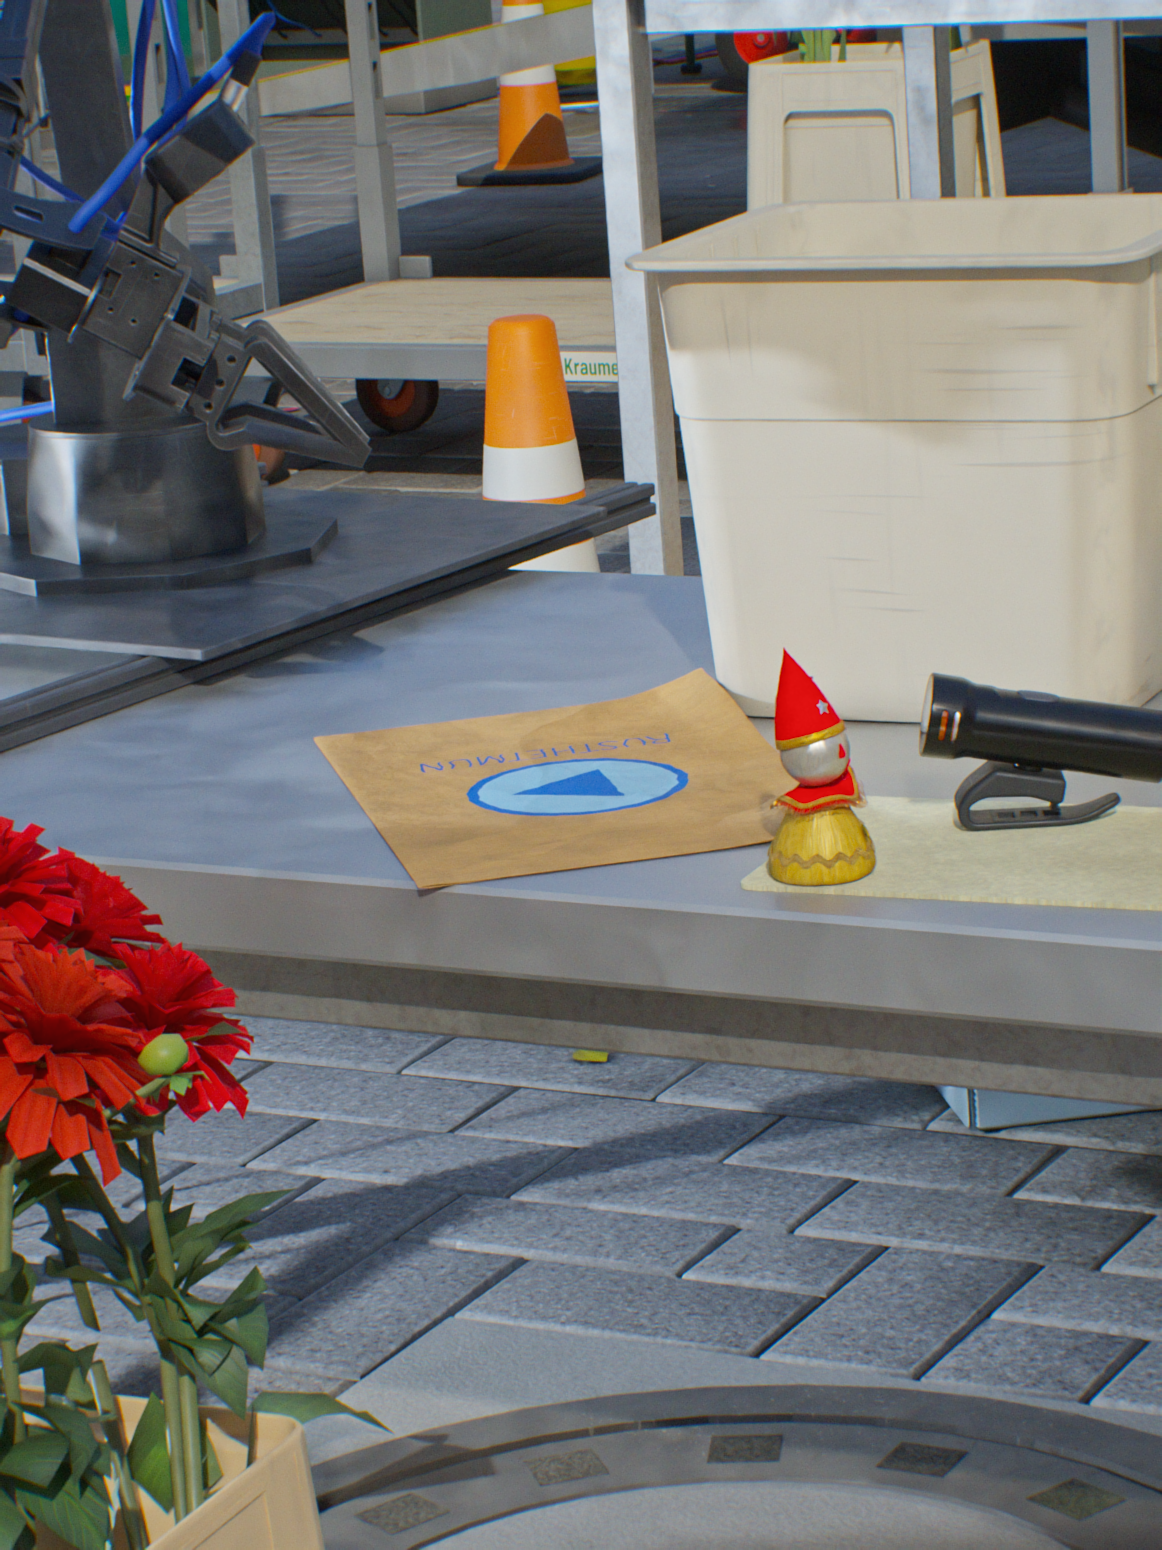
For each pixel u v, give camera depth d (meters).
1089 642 2.043
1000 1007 1.765
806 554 2.087
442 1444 2.618
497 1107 3.226
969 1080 1.829
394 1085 3.293
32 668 2.362
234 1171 3.123
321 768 2.099
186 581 2.404
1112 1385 2.633
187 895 1.949
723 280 2.059
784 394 2.064
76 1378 1.814
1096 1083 1.800
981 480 2.038
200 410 2.014
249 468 2.484
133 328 2.034
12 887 1.708
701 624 2.349
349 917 1.910
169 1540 1.708
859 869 1.828
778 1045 1.870
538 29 6.234
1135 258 1.974
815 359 2.052
